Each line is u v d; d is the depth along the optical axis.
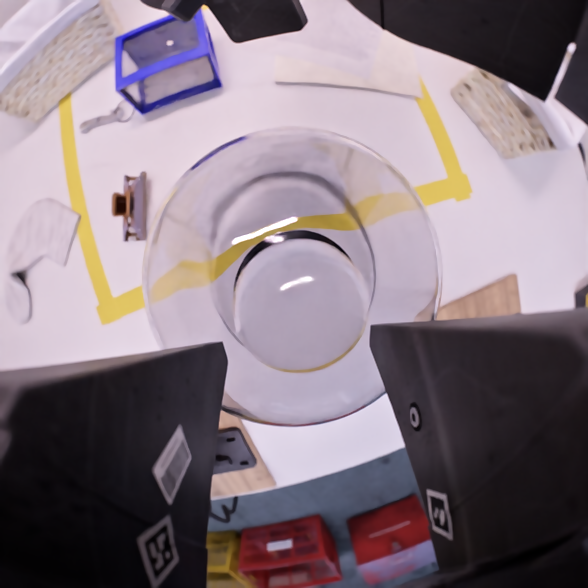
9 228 0.307
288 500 1.448
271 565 1.134
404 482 1.474
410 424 0.069
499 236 0.349
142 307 0.340
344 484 1.447
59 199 0.310
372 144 0.324
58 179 0.305
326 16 0.287
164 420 0.052
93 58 0.250
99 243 0.324
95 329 0.340
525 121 0.239
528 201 0.343
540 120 0.211
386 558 1.094
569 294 0.371
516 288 0.352
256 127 0.315
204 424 0.074
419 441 0.063
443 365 0.051
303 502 1.456
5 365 0.340
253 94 0.307
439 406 0.052
